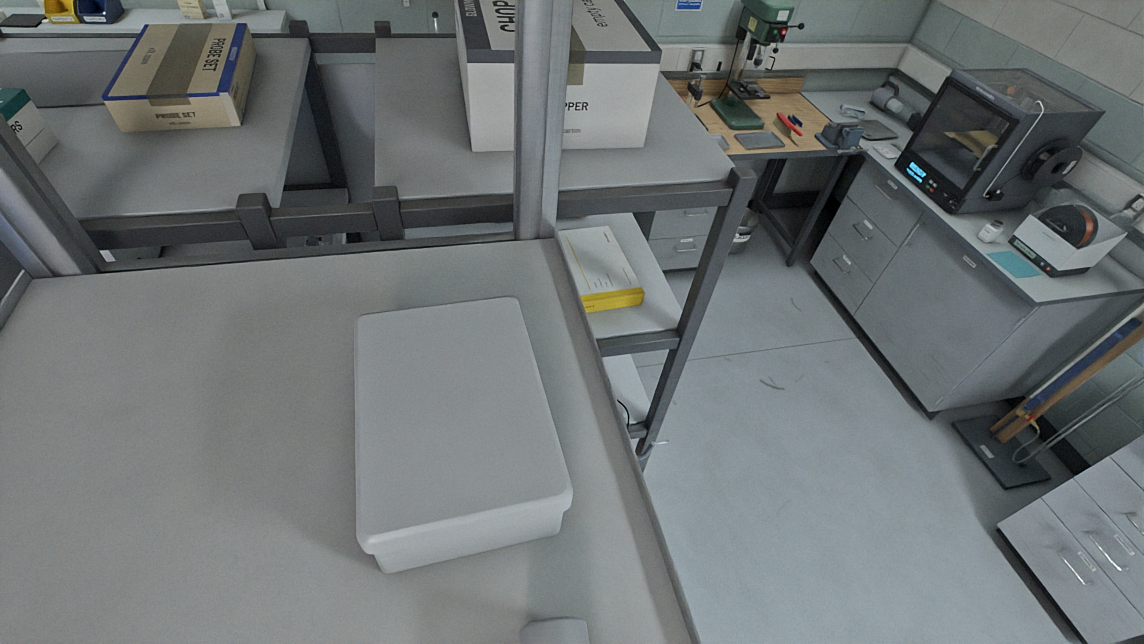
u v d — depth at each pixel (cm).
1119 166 238.4
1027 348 247.3
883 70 343.0
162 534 38.9
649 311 104.3
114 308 52.7
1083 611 207.2
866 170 298.5
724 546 231.6
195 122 75.3
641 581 39.4
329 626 35.8
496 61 69.0
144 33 84.0
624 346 98.2
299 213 65.0
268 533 39.6
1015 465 268.0
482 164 75.5
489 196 70.6
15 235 51.1
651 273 111.9
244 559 38.2
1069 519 208.3
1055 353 258.3
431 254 61.8
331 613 36.4
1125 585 192.7
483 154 77.3
